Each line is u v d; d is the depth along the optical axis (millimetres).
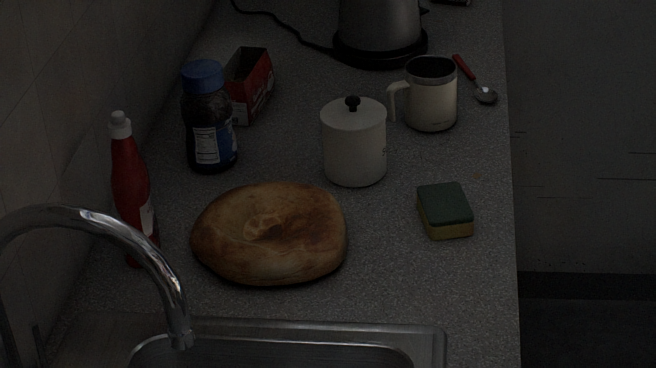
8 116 1160
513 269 1364
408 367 1233
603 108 2366
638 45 2267
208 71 1521
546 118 2398
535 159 2464
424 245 1417
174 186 1568
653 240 2558
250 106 1692
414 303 1317
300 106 1756
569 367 2480
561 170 2473
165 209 1518
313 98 1778
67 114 1342
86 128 1415
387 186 1542
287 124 1708
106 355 1255
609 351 2518
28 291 1227
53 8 1282
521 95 2372
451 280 1351
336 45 1901
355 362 1272
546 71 2330
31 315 1236
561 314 2644
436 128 1658
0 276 1147
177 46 1866
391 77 1829
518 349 1236
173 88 1833
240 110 1692
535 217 2558
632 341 2543
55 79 1297
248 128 1703
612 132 2399
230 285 1364
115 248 1443
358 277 1366
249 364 1293
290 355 1278
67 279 1355
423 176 1560
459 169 1572
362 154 1508
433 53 1900
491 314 1291
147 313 1317
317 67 1874
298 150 1638
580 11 2239
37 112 1243
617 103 2355
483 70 1836
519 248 2617
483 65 1852
